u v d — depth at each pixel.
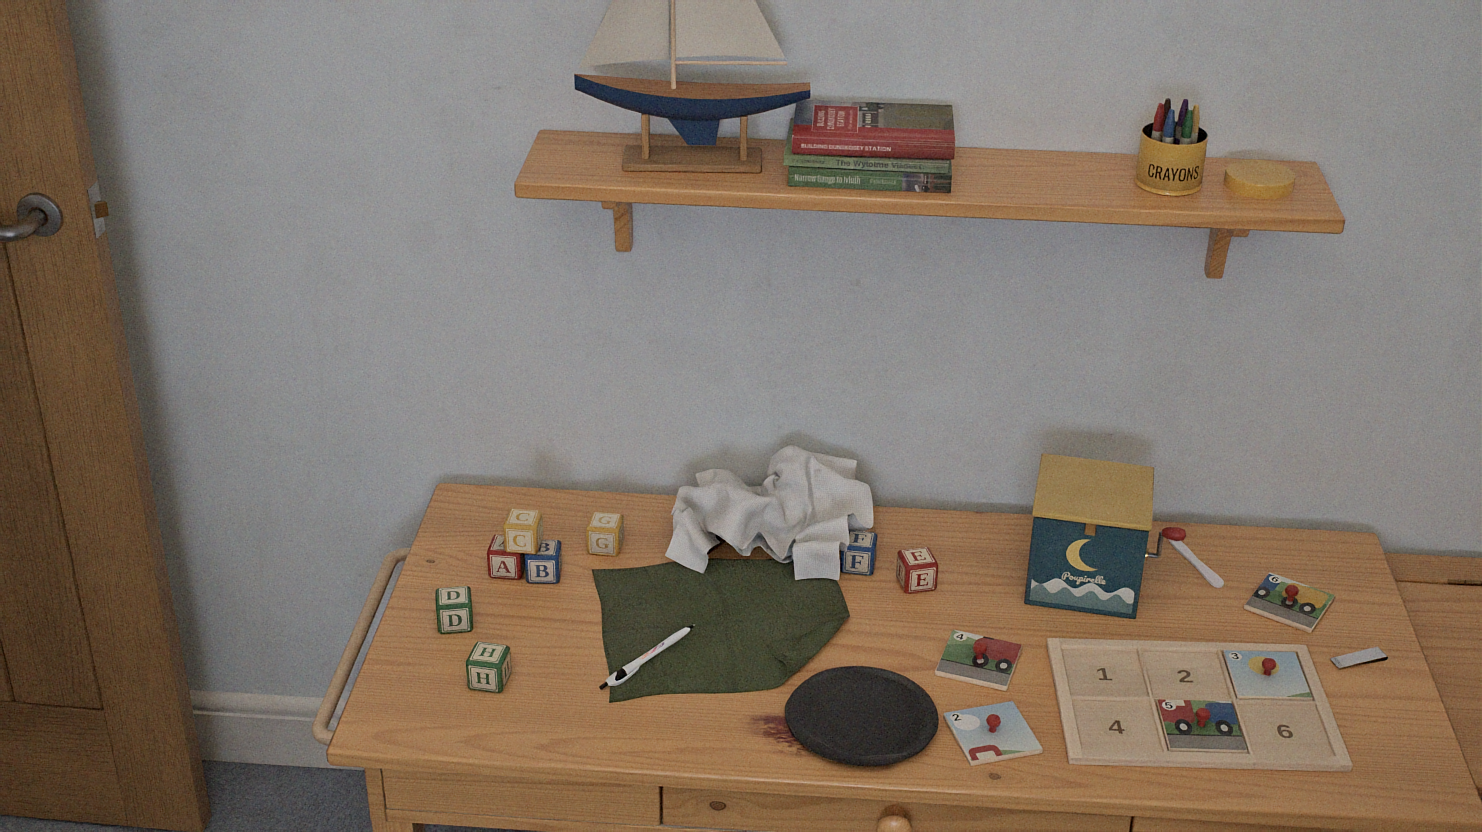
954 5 2.028
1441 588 2.252
